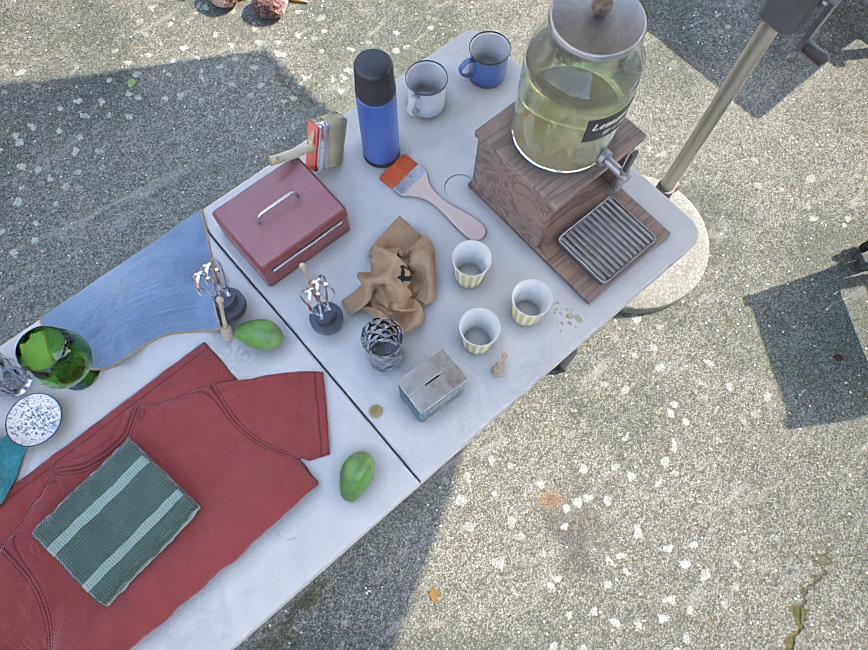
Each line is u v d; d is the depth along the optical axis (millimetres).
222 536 1105
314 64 2383
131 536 1086
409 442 1193
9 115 2285
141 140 2262
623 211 1327
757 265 2143
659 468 1917
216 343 1250
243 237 1233
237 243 1235
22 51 2376
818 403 1991
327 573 1805
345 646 1745
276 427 1188
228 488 1143
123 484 1114
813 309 2094
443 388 1136
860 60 2427
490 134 1200
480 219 1351
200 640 1079
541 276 1310
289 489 1136
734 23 2479
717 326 2069
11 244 2121
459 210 1348
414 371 1145
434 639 1754
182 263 1280
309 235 1241
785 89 2381
